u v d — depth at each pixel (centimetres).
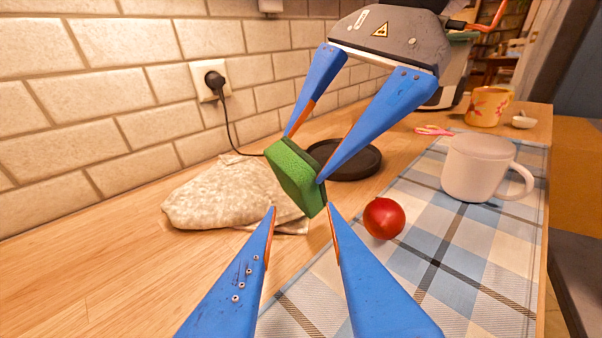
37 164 35.2
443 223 33.3
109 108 39.3
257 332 22.2
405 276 26.4
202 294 25.9
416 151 54.0
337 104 87.9
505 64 327.3
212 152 56.0
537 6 489.4
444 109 81.3
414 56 18.3
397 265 27.7
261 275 13.6
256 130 63.6
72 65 34.6
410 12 19.6
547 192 38.3
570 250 46.9
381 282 12.1
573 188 115.7
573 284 40.8
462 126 66.2
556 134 123.3
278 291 25.7
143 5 38.3
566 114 162.9
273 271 28.0
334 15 71.6
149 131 44.8
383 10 21.4
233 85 54.5
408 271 26.9
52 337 22.8
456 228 32.3
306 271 27.7
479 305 23.2
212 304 11.5
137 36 39.0
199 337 10.0
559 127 131.4
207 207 34.6
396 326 9.9
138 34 39.0
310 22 65.5
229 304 11.4
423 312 10.5
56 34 32.6
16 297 26.8
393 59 20.3
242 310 11.1
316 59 25.4
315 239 32.1
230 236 33.5
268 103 63.7
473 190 34.9
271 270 28.1
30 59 31.6
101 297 26.3
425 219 34.2
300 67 68.1
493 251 28.7
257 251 15.0
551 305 103.7
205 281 27.3
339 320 22.7
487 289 24.6
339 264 14.7
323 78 24.3
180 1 41.8
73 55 34.4
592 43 142.6
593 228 118.2
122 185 44.3
